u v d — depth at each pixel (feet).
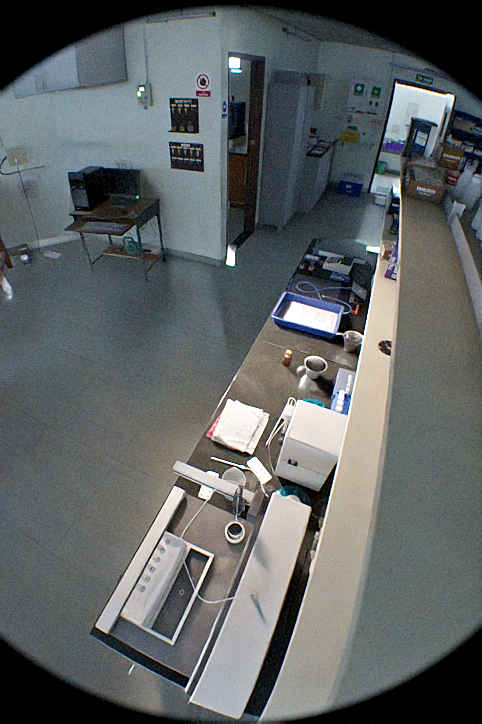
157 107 8.920
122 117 9.508
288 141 11.654
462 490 1.097
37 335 9.272
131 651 2.375
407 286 2.063
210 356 8.827
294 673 1.383
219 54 7.327
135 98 8.927
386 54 13.802
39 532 5.486
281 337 5.218
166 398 7.774
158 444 6.898
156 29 7.208
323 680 1.352
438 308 1.902
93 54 7.020
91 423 7.212
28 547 5.279
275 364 4.785
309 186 15.365
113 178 9.725
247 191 13.319
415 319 1.812
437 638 0.766
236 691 1.518
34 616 4.493
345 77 15.581
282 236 14.313
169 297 10.747
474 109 13.763
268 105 11.000
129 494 6.110
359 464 2.220
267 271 12.101
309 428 2.990
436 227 2.855
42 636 4.286
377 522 1.025
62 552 5.280
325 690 1.313
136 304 10.428
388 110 15.913
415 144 4.672
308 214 16.343
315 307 5.795
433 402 1.387
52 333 9.346
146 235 12.555
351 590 1.665
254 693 2.181
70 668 3.991
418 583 0.886
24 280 11.428
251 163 12.433
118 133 9.956
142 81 8.481
